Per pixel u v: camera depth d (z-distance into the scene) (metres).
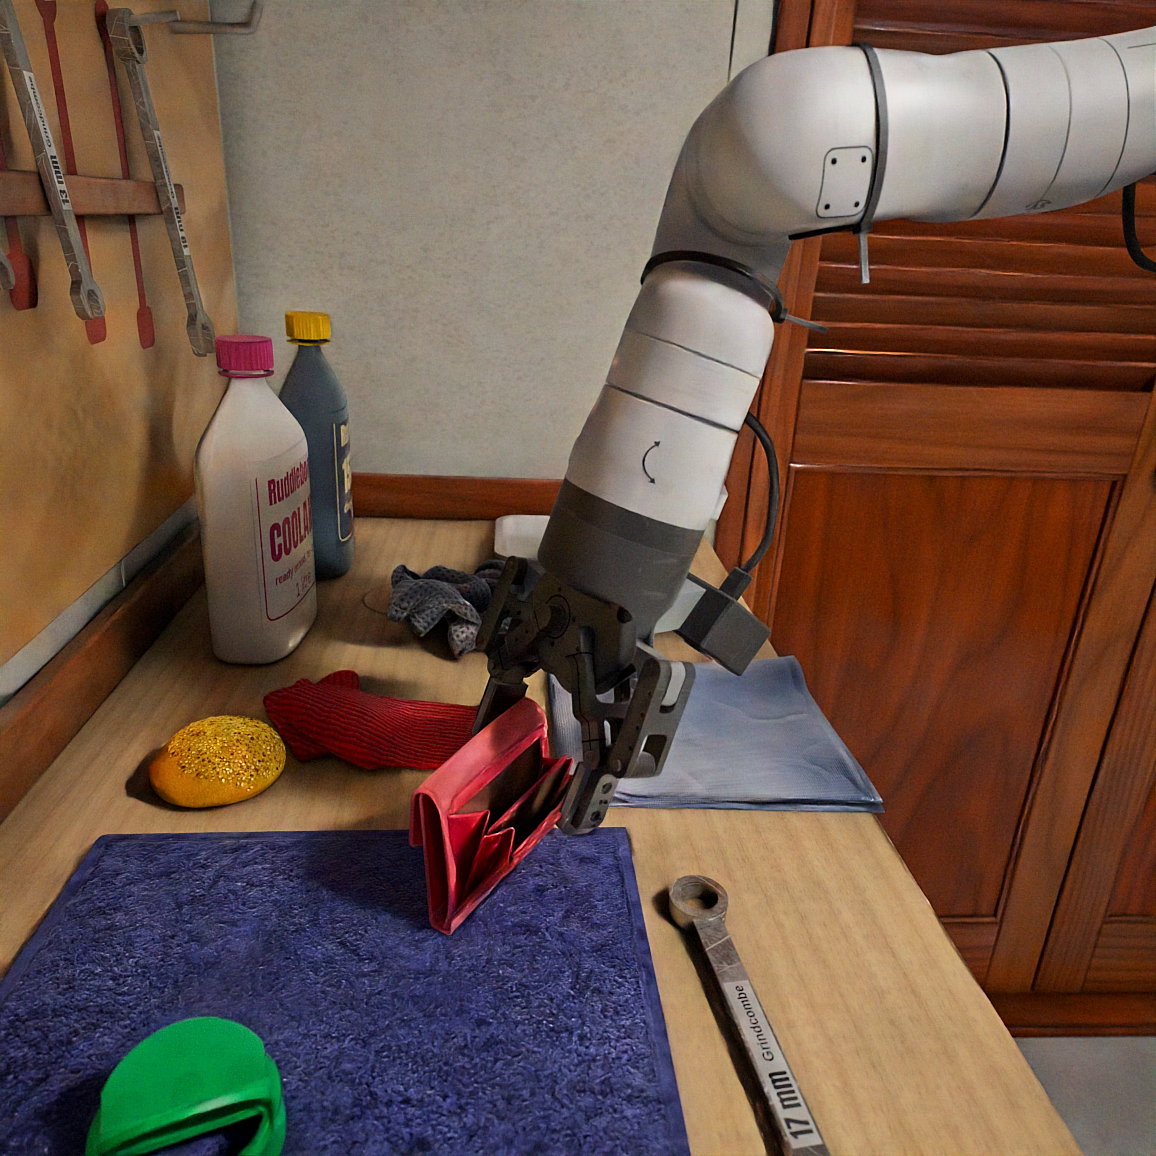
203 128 0.833
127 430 0.674
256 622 0.681
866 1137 0.367
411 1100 0.365
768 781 0.580
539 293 1.019
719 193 0.383
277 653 0.699
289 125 0.939
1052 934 1.549
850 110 0.364
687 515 0.417
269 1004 0.404
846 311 1.146
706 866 0.512
